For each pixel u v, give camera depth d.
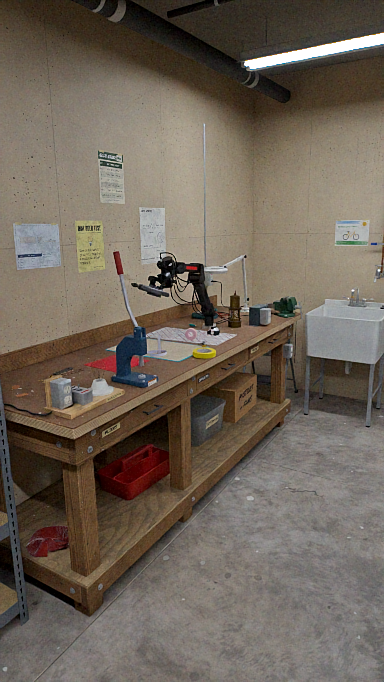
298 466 3.127
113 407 1.794
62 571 1.929
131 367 2.290
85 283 2.654
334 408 4.088
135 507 2.357
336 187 4.003
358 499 2.746
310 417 3.907
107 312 2.839
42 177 2.321
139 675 1.694
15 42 2.113
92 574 1.910
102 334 2.788
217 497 2.787
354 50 2.743
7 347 2.255
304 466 3.125
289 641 1.823
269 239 4.407
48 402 1.747
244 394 3.434
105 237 2.752
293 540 2.401
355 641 1.818
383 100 3.686
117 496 2.454
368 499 2.745
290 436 3.566
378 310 3.919
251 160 4.285
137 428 2.021
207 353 2.428
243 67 2.966
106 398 1.840
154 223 3.140
